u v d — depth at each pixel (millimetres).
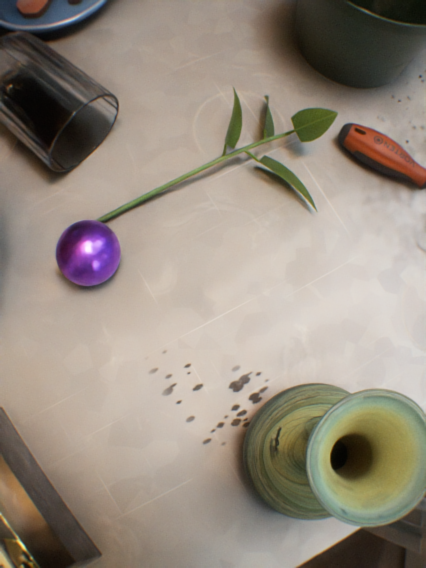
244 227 415
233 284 405
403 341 405
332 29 383
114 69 438
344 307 408
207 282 404
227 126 433
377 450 269
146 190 416
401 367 401
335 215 423
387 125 446
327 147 436
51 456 367
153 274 402
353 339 403
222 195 420
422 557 426
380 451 266
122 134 425
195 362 390
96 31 446
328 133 439
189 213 414
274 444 325
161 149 424
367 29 361
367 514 234
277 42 457
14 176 410
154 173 419
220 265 407
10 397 374
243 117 436
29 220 404
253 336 398
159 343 391
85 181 414
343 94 450
